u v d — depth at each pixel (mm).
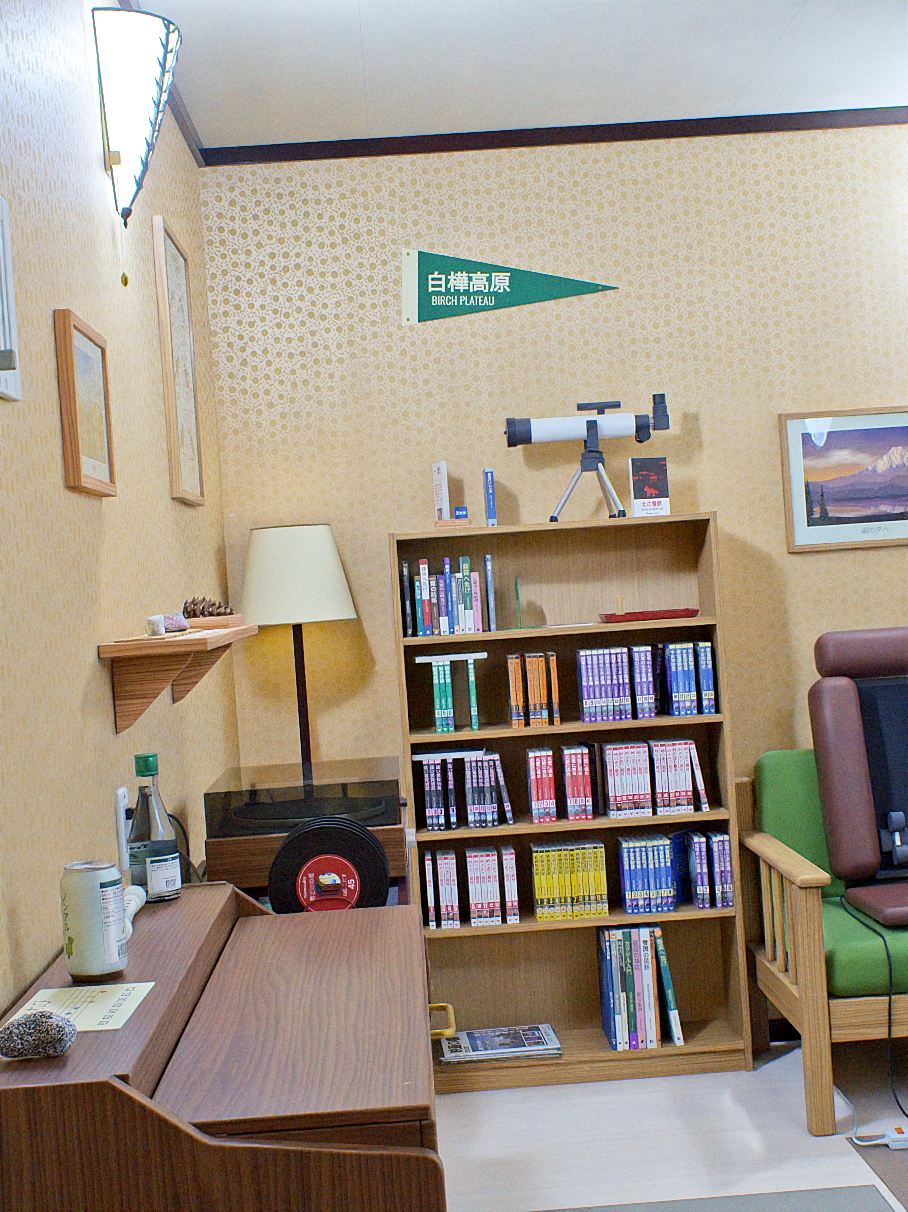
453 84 4076
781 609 4584
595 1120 4043
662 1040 4406
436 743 4547
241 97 4063
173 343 3598
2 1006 1835
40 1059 1567
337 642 4550
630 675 4434
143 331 3273
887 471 4572
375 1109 1508
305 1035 1770
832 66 4142
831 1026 3827
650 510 4412
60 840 2192
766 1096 4136
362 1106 1516
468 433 4553
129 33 2872
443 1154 3877
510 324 4552
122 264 3063
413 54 3823
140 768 2340
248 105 4134
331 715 4553
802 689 4589
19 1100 1474
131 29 2872
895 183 4576
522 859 4559
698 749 4568
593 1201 3525
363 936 2251
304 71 3893
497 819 4337
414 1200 1485
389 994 1923
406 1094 1542
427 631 4333
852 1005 3828
